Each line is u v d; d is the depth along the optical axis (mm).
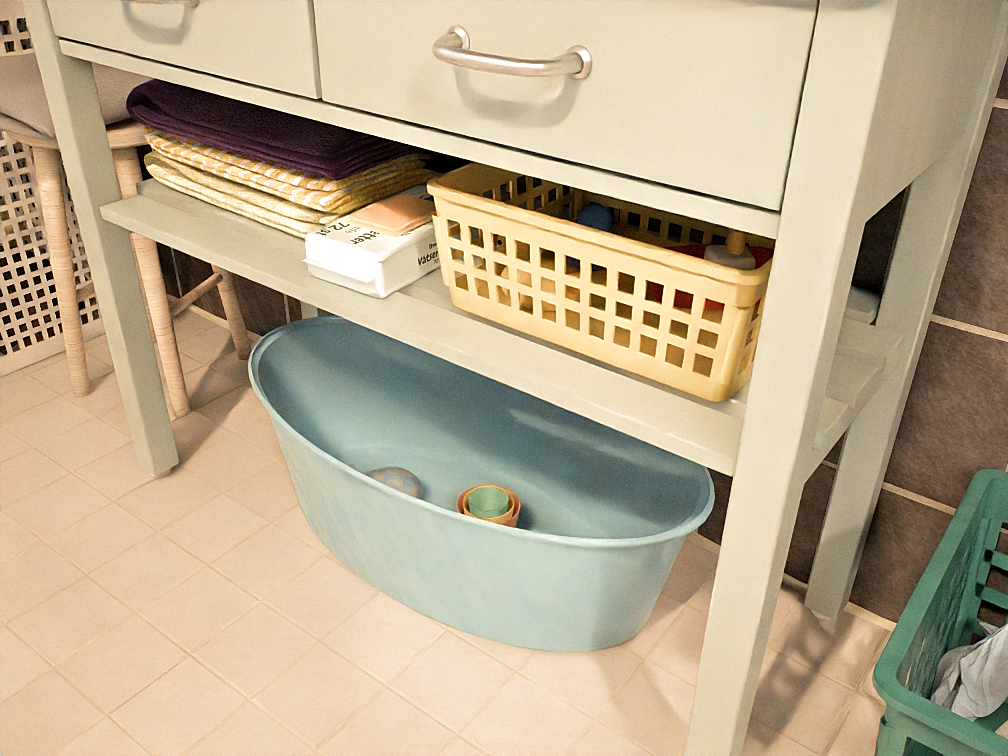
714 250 826
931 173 773
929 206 785
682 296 818
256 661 989
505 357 761
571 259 895
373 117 719
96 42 902
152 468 1237
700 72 535
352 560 1083
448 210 775
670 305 680
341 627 1031
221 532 1166
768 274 634
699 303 663
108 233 1067
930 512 954
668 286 672
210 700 944
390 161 988
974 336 851
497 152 657
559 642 985
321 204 926
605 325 730
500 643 1015
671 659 999
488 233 760
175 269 1681
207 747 897
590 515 1181
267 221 984
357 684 964
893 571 1011
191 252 964
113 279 1092
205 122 1006
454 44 616
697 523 891
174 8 806
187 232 982
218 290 1620
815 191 518
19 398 1429
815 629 1039
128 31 862
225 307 1480
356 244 845
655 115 564
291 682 965
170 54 837
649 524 1076
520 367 748
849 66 479
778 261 550
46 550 1134
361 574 1085
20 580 1089
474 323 812
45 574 1098
